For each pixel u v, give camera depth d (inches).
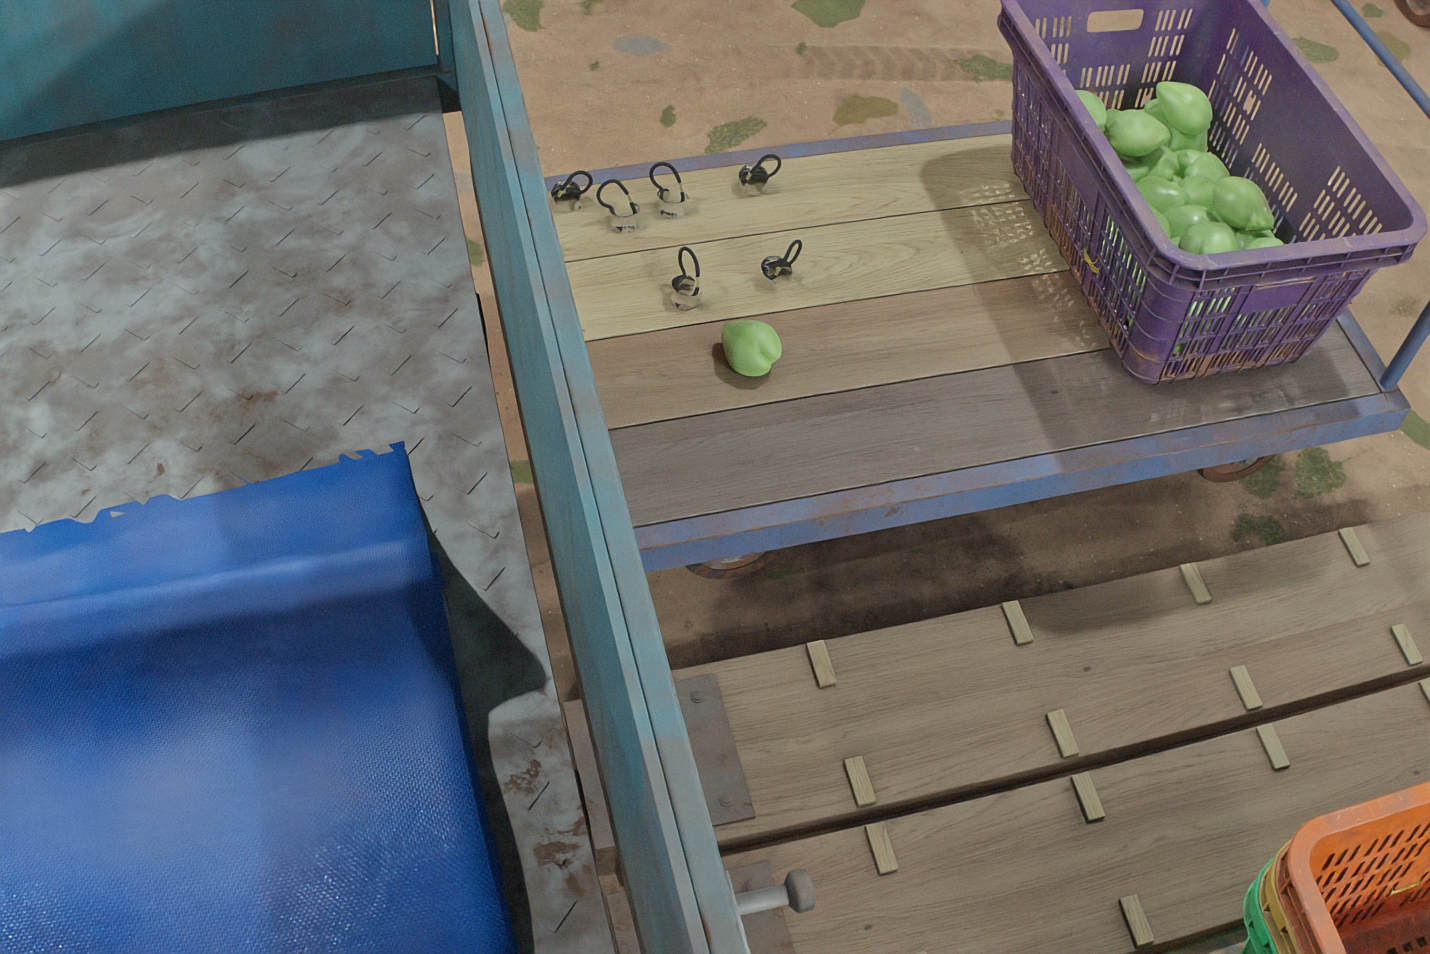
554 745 43.50
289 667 42.19
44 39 55.66
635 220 82.81
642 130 102.40
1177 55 85.04
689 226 83.38
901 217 84.68
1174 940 67.06
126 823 39.60
